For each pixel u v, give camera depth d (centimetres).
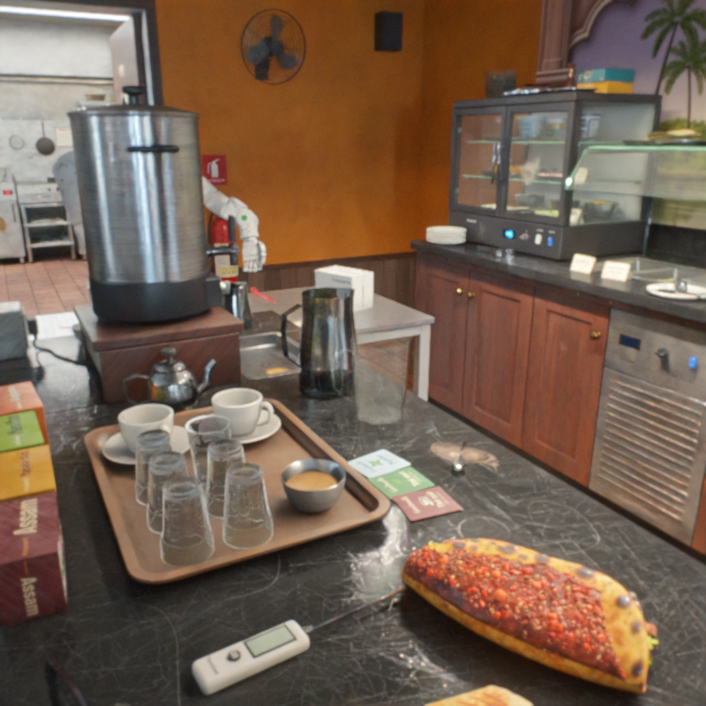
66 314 251.5
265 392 133.2
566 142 259.4
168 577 73.2
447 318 320.8
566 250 272.6
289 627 66.9
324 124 420.1
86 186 125.0
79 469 102.3
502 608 64.1
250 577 77.0
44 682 62.2
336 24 406.0
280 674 63.1
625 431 234.3
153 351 128.3
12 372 144.9
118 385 126.9
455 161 323.6
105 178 122.3
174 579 73.3
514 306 277.3
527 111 275.4
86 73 714.7
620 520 88.4
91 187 124.2
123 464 103.0
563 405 260.1
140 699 60.3
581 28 322.6
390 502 92.9
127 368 126.8
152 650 66.0
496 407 297.4
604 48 312.7
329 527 82.6
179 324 133.6
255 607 72.1
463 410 320.1
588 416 249.1
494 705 54.5
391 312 253.8
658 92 291.3
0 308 152.6
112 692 61.0
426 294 334.2
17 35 676.4
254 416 109.1
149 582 72.9
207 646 66.6
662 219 298.7
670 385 215.6
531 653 62.7
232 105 390.2
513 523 87.8
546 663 62.3
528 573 66.5
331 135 424.4
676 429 216.0
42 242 780.6
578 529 86.4
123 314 130.0
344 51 413.1
